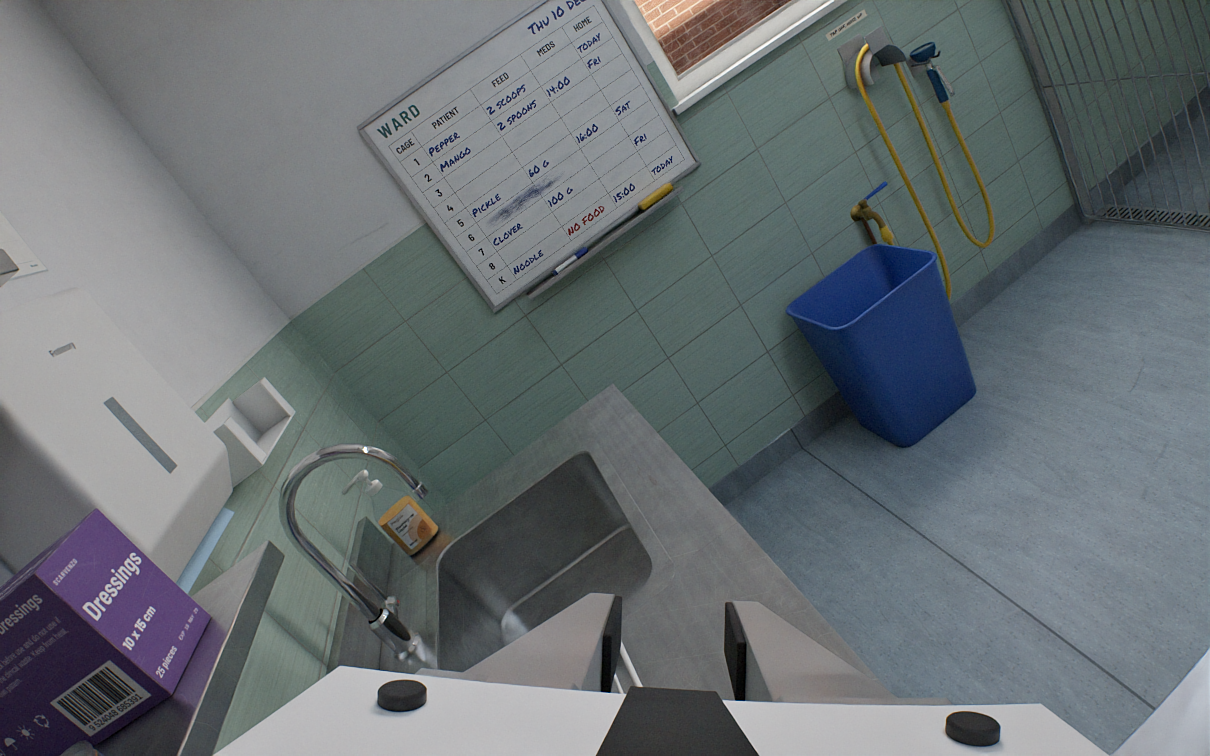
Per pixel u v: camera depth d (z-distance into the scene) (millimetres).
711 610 738
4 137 991
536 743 67
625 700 68
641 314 2051
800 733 70
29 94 1158
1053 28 2118
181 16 1564
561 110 1827
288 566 1035
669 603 786
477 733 69
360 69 1699
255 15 1605
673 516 921
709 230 2030
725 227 2039
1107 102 2248
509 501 1256
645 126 1890
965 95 2107
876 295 2155
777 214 2066
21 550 555
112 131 1457
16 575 419
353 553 1250
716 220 2026
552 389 2050
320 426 1536
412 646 1017
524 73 1780
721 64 1960
